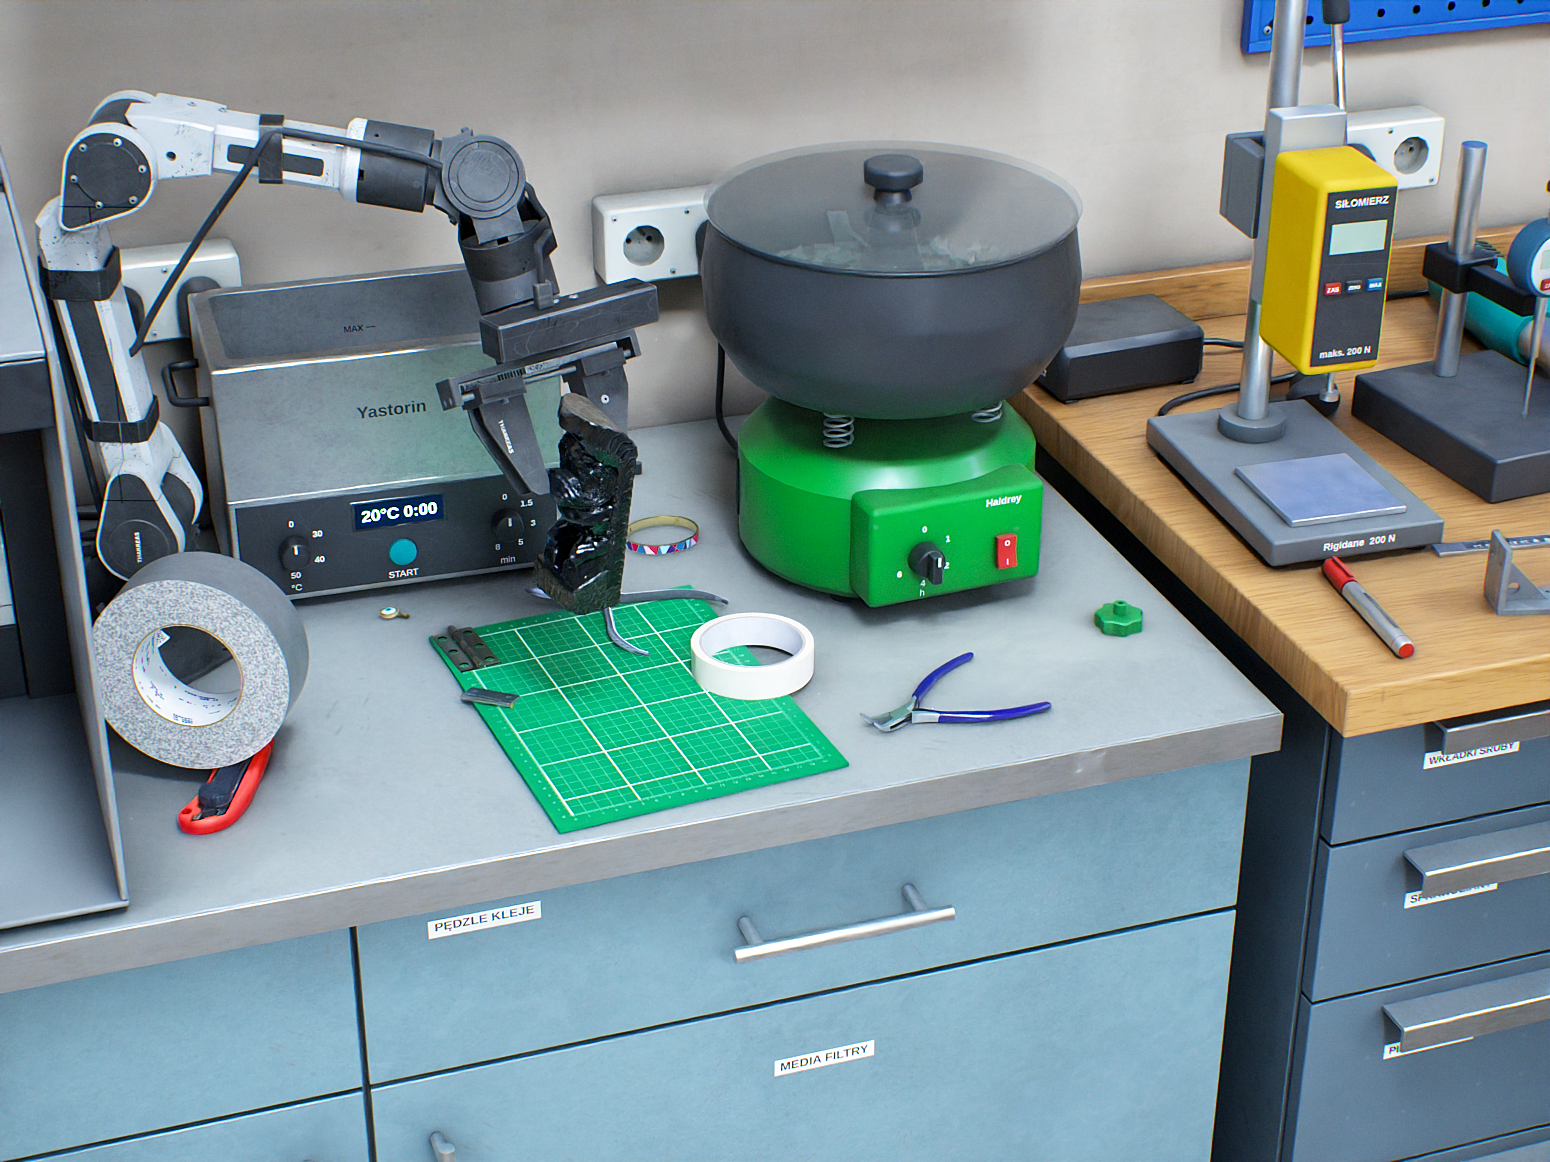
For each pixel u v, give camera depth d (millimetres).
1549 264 2138
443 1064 1863
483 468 2070
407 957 1812
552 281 1824
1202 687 1974
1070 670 1997
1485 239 2593
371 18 2151
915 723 1926
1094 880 1990
